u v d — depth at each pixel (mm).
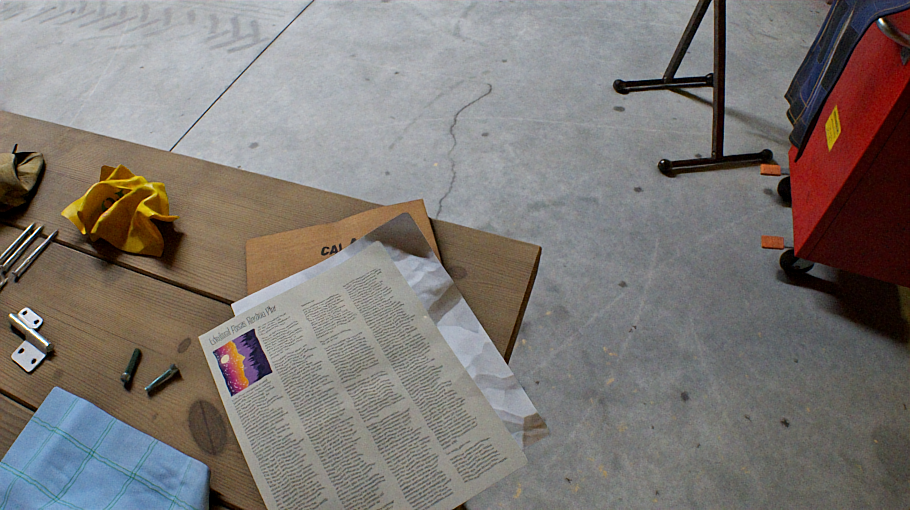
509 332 591
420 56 2395
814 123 1354
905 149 1190
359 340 574
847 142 1342
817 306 1601
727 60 2374
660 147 2028
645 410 1427
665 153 2009
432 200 1884
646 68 2330
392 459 505
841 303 1604
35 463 494
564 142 2048
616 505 1284
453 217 1837
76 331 597
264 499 483
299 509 478
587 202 1868
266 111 2191
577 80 2277
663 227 1798
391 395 542
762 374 1475
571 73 2307
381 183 1936
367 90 2255
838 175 1359
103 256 663
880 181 1274
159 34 2590
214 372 563
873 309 1587
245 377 552
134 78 2372
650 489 1303
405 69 2338
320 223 687
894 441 1336
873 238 1398
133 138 2121
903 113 1134
